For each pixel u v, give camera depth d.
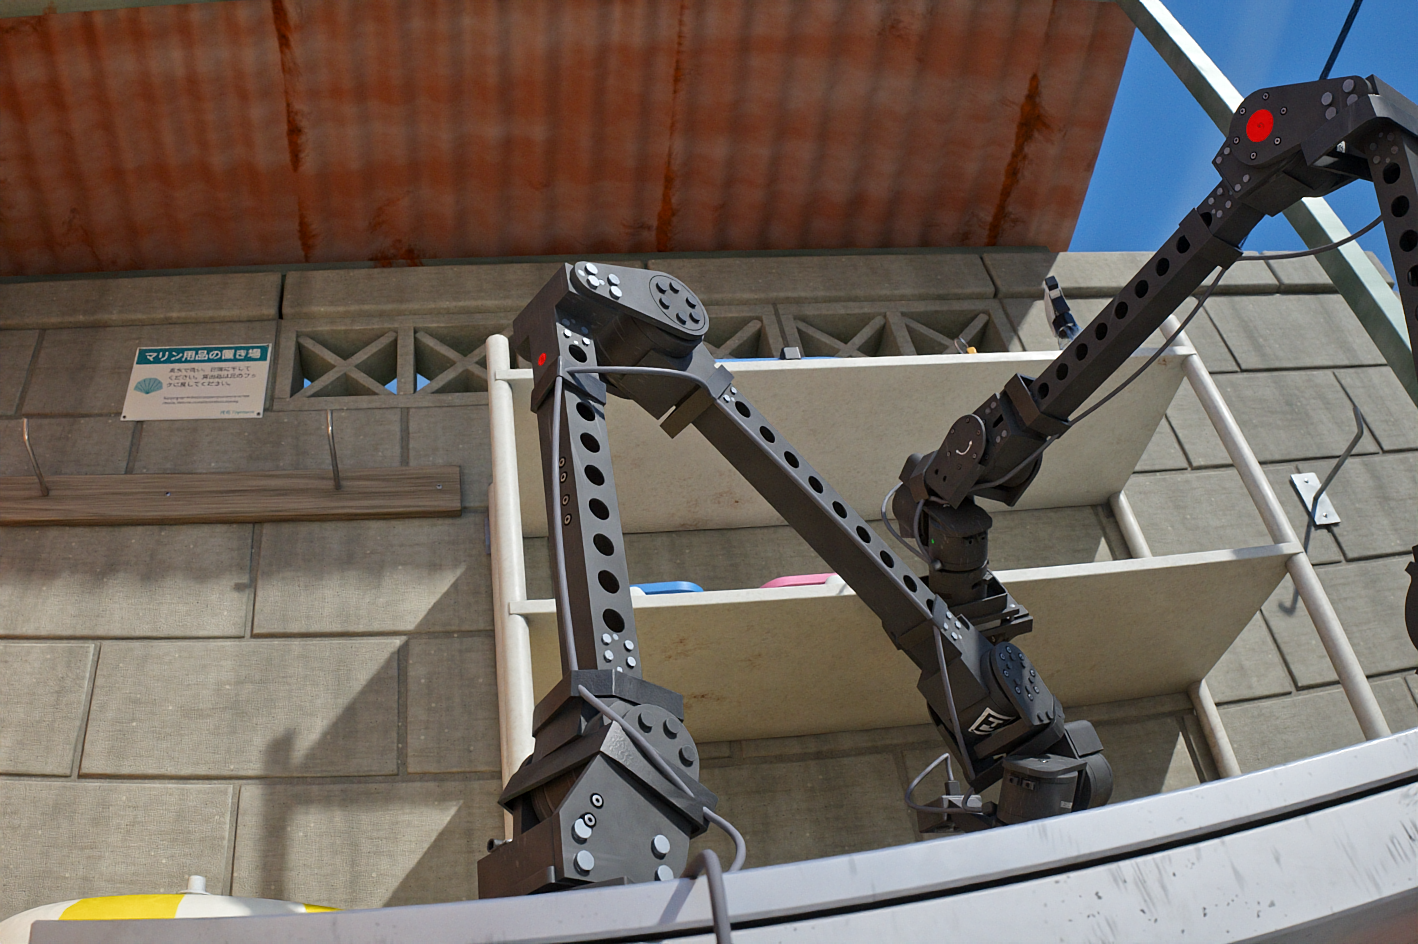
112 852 1.308
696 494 1.577
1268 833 0.320
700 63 1.893
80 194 1.993
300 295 1.954
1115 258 2.024
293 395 1.839
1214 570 1.214
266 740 1.417
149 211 2.024
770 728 1.391
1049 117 1.969
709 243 2.111
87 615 1.539
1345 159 0.764
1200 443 1.735
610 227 2.096
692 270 1.994
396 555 1.612
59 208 2.005
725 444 0.917
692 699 1.326
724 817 1.344
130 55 1.839
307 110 1.907
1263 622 1.505
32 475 1.706
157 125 1.910
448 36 1.834
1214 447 1.728
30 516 1.628
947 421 1.497
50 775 1.379
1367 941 0.499
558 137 1.975
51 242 2.052
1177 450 1.726
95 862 1.298
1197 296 1.983
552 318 0.854
